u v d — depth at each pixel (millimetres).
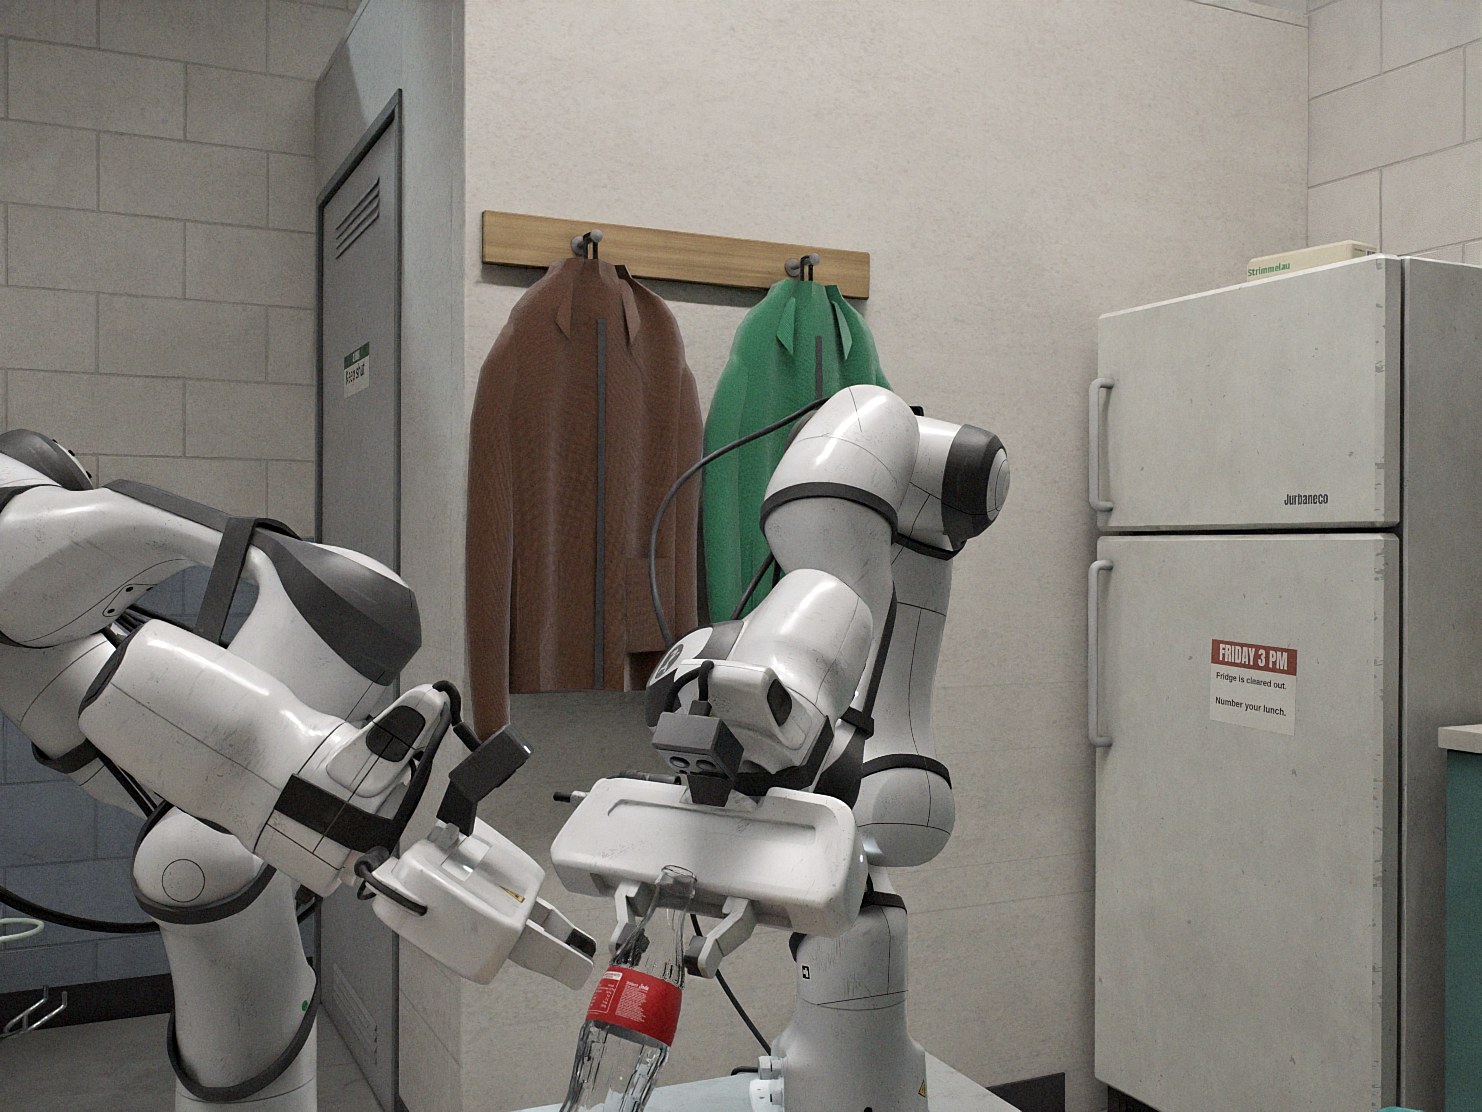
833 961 1344
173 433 3604
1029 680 2906
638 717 2525
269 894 1079
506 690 2313
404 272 2787
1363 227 3115
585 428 2364
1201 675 2641
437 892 710
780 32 2646
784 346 2539
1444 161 2934
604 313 2368
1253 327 2528
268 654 850
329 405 3574
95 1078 3154
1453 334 2362
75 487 1110
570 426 2363
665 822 891
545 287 2338
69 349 3498
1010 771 2886
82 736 1111
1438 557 2348
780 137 2646
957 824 2829
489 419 2299
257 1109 1115
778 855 844
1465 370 2376
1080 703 2965
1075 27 2951
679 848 867
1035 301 2909
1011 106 2880
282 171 3719
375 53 3045
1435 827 2348
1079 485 2961
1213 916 2612
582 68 2474
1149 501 2767
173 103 3601
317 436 3665
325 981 3607
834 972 1344
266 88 3700
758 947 2633
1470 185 2880
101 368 3530
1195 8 3097
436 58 2556
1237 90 3152
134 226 3562
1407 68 3014
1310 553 2412
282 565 875
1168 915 2717
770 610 987
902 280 2766
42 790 3475
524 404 2321
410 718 778
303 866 767
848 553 1142
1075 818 2960
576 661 2370
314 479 3748
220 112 3651
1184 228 3086
